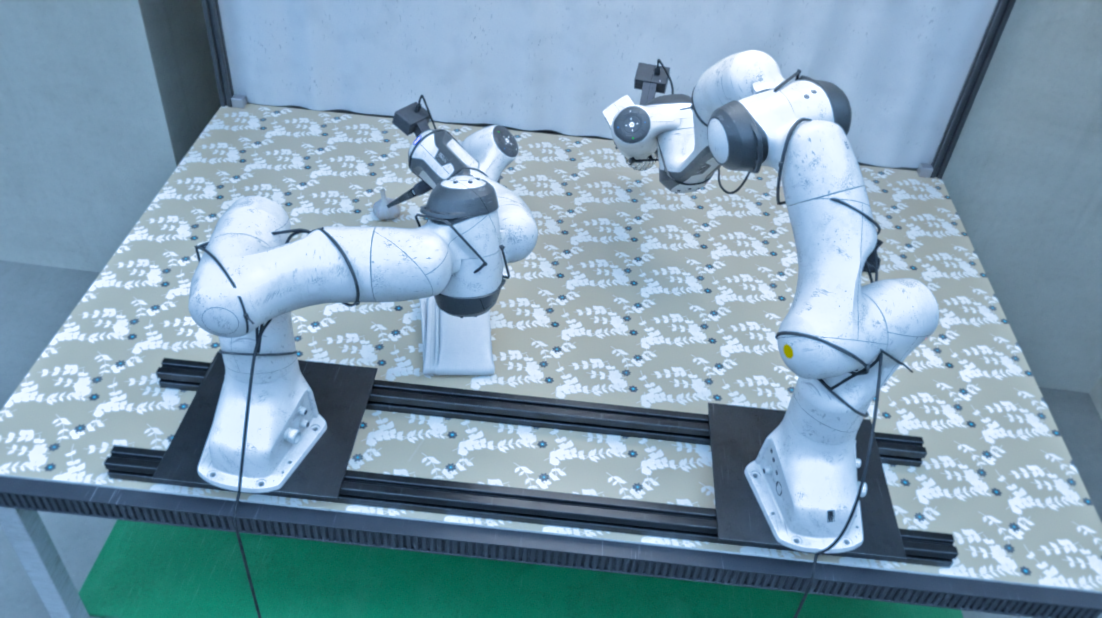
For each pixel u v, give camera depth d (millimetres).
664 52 2246
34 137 2676
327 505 1466
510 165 2273
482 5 2204
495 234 1364
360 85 2365
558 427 1617
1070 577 1461
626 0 2167
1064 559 1486
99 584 1898
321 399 1576
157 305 1796
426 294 1301
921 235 2165
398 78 2348
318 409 1558
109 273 1858
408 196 1907
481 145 1744
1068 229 2512
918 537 1451
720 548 1456
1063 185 2426
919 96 2261
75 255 2964
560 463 1565
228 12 2263
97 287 1823
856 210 1245
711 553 1451
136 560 1947
